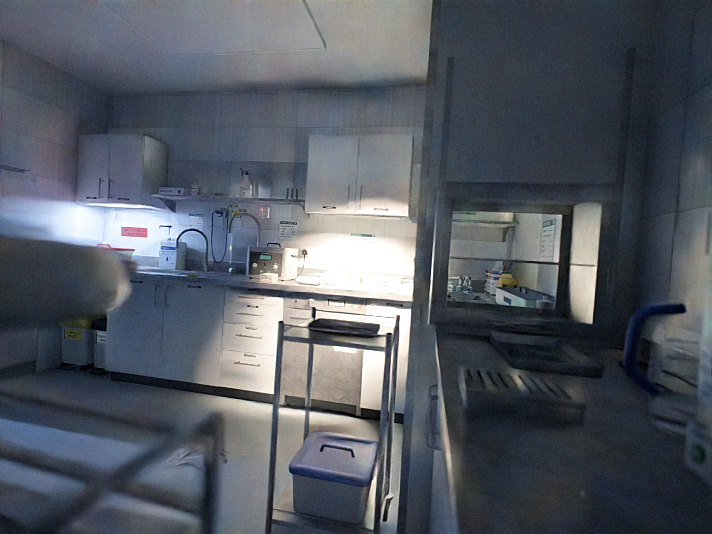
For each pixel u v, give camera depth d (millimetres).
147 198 3261
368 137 2779
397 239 3060
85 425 2268
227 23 2280
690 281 921
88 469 251
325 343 1253
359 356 2525
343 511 1299
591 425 591
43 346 3107
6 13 2405
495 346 1072
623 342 1172
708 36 924
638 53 1157
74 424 2273
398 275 3047
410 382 1306
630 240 1166
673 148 1022
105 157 3247
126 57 2862
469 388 624
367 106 3099
